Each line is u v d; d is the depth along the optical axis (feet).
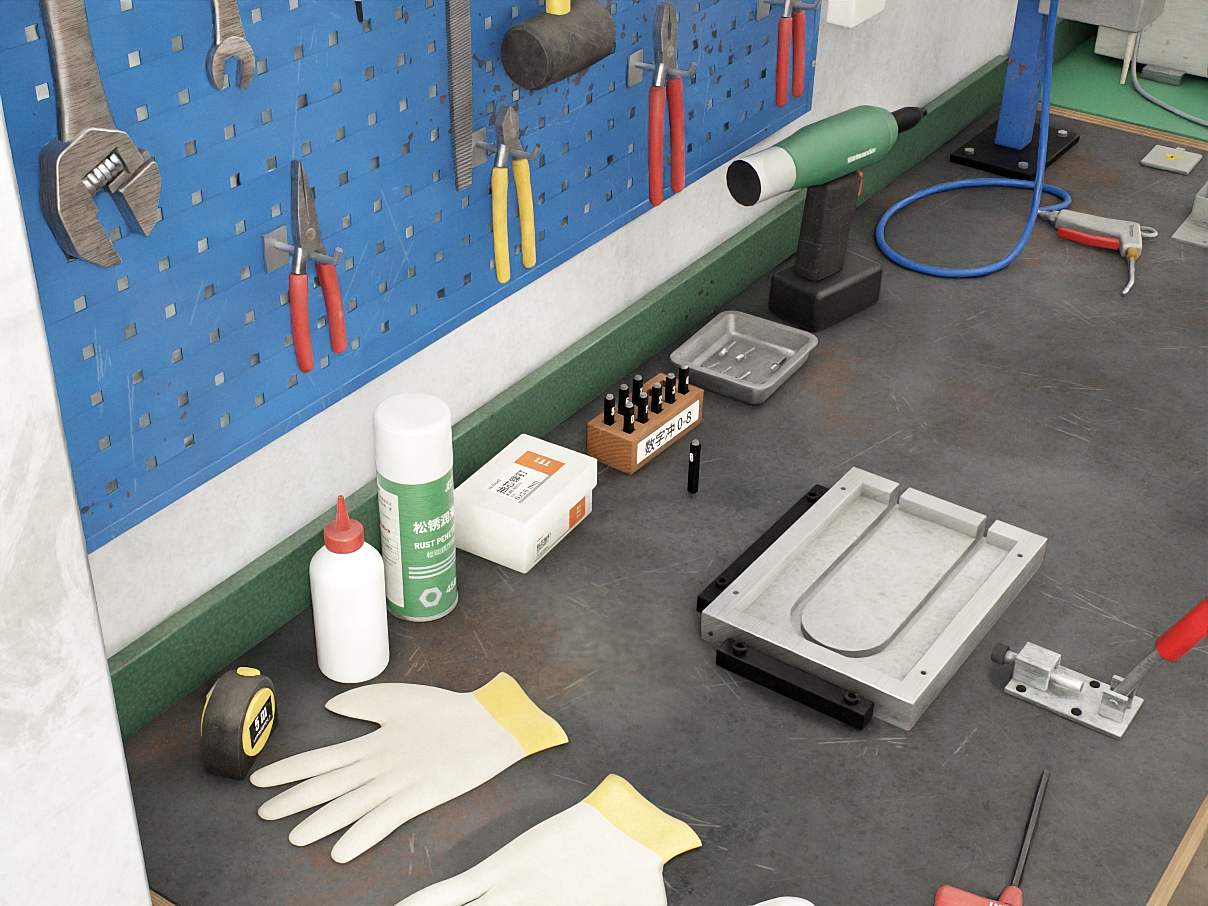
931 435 5.677
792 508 5.193
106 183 3.512
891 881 4.002
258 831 4.094
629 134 5.476
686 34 5.567
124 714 4.312
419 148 4.582
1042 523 5.257
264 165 4.099
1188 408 5.860
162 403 4.079
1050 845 4.112
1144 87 8.470
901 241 6.933
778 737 4.411
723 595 4.755
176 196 3.890
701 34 5.649
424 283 4.808
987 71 7.972
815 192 6.088
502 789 4.229
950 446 5.621
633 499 5.319
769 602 4.812
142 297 3.906
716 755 4.349
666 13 5.178
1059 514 5.301
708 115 5.877
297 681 4.557
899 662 4.602
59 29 3.281
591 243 5.499
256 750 4.257
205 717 4.170
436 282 4.855
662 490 5.365
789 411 5.788
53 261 3.653
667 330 6.112
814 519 5.078
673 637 4.747
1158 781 4.308
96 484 3.985
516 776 4.269
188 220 3.947
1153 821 4.189
